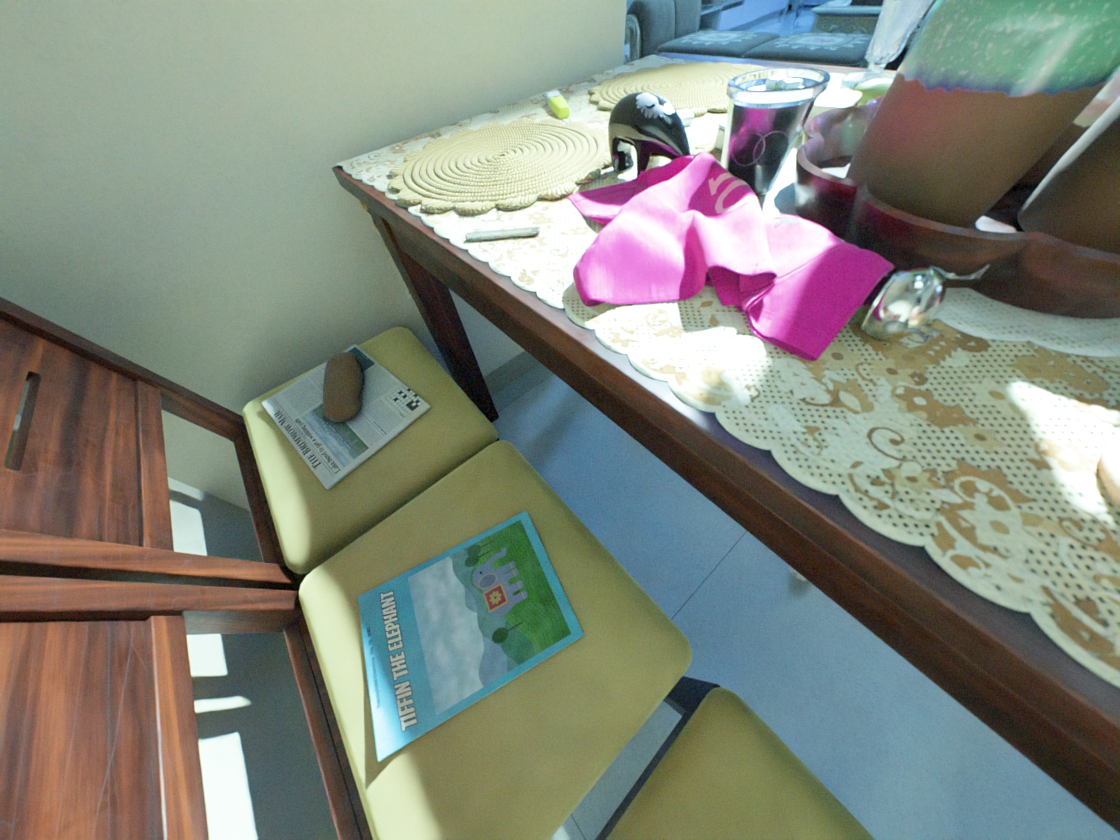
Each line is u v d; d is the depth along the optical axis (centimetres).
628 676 36.7
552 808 32.4
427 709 35.5
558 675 36.5
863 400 22.3
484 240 39.0
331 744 39.7
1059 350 23.1
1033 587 15.7
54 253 47.2
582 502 98.3
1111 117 24.3
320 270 68.4
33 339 44.2
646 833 31.1
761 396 23.2
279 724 57.6
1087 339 23.5
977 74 22.6
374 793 33.7
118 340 56.0
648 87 66.3
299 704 63.7
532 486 51.1
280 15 47.6
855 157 31.3
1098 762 17.6
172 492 70.8
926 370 23.3
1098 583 15.6
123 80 43.0
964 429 20.5
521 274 34.3
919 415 21.3
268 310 66.7
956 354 23.8
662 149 39.8
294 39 49.6
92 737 25.2
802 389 23.2
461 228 41.2
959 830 58.7
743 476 21.7
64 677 26.1
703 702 38.0
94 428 42.7
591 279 29.4
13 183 42.3
